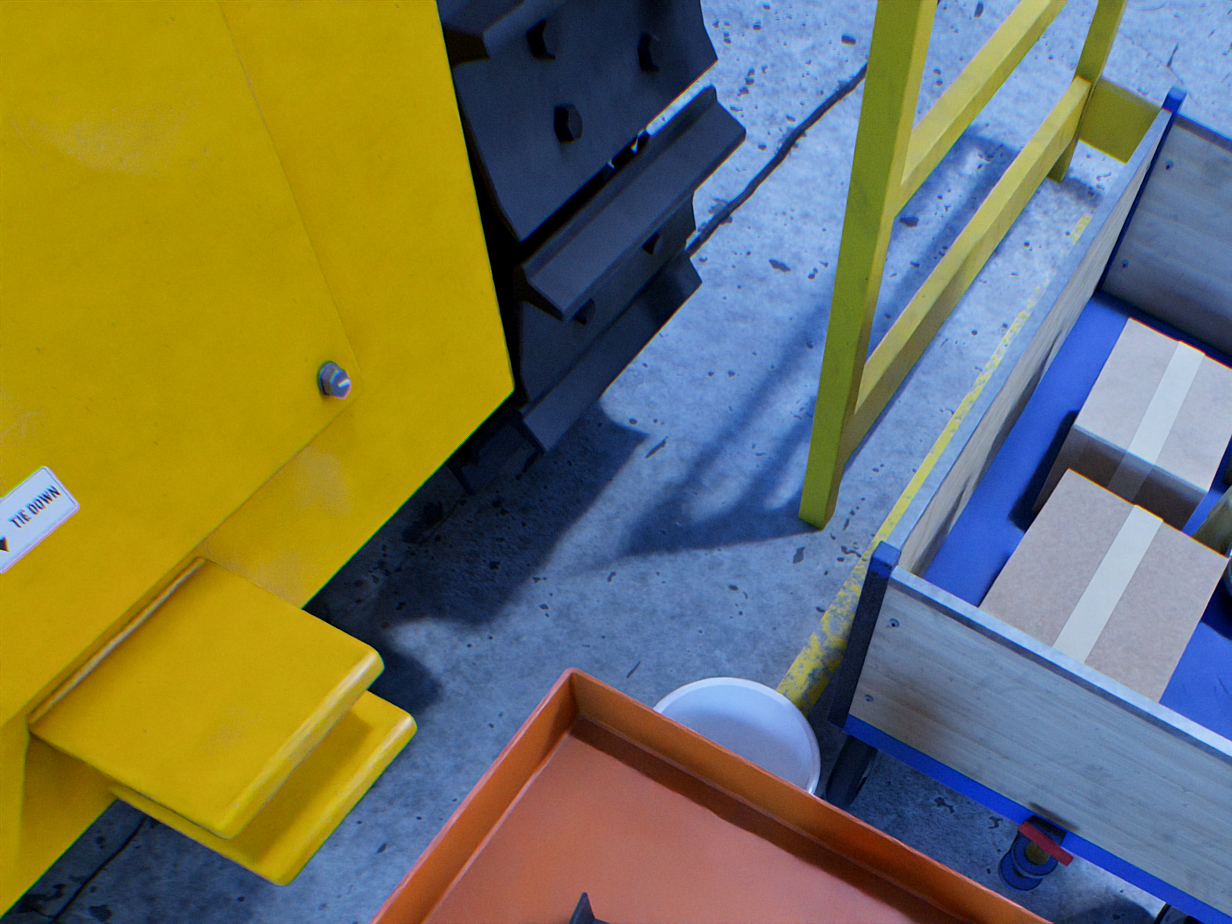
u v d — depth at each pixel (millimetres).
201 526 775
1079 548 1252
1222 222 1585
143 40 568
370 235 812
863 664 1214
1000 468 1555
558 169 1097
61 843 824
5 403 595
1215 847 1194
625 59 1133
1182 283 1693
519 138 1039
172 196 627
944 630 1085
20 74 521
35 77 528
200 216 651
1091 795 1224
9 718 701
